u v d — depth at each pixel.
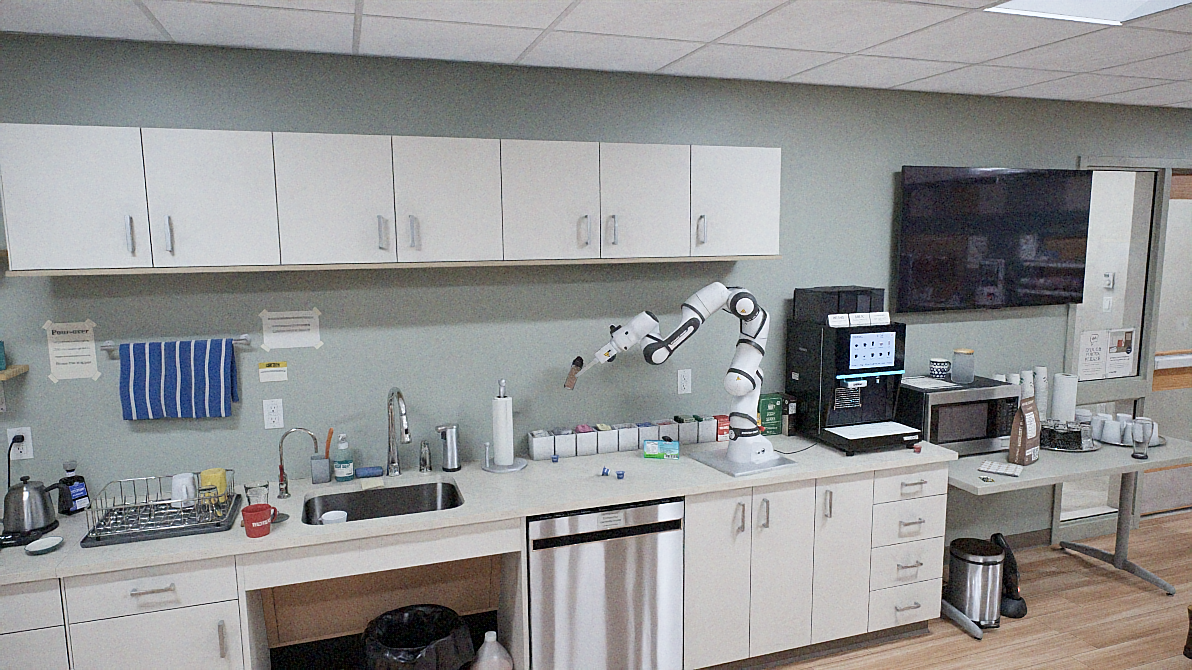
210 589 2.360
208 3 2.215
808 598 3.120
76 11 2.283
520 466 3.073
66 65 2.571
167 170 2.404
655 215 2.964
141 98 2.654
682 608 2.908
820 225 3.620
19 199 2.287
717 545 2.943
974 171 3.752
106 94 2.619
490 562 3.046
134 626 2.302
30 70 2.540
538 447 3.187
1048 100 3.975
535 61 2.995
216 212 2.464
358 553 2.499
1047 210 3.938
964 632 3.439
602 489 2.827
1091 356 4.349
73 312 2.669
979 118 3.844
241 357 2.865
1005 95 3.848
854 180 3.649
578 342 3.297
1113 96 3.907
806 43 2.755
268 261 2.533
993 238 3.845
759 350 3.023
